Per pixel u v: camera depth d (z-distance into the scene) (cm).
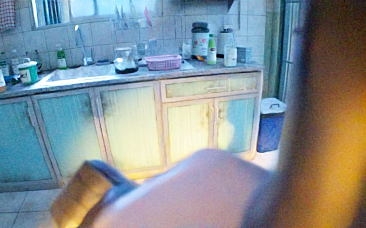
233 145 181.6
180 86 152.1
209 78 154.6
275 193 6.7
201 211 15.8
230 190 17.7
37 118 139.7
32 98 132.3
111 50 187.0
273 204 6.8
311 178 5.4
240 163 21.0
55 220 22.4
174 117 160.4
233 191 17.6
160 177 19.8
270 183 11.1
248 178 18.9
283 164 6.2
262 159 194.2
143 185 19.1
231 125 173.7
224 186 18.2
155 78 144.7
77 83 134.5
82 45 172.6
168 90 151.3
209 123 168.1
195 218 15.2
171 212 15.8
